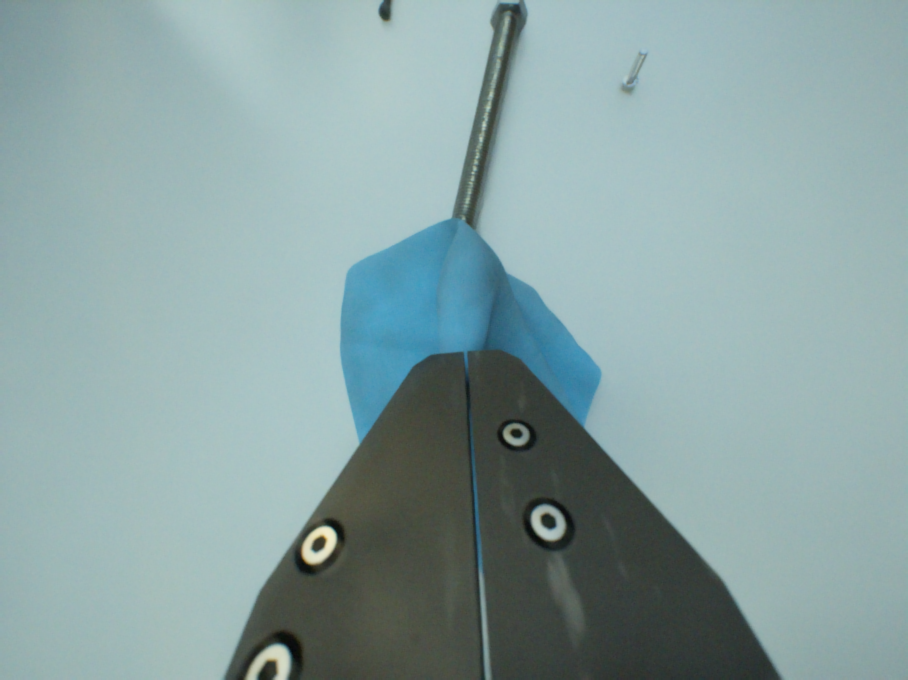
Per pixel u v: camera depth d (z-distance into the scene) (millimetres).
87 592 210
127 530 215
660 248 211
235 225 254
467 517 54
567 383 197
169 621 201
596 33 250
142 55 304
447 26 268
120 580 209
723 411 188
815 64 223
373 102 262
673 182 219
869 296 191
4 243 278
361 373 207
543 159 234
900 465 173
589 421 195
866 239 197
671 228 213
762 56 229
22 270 270
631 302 206
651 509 52
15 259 273
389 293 200
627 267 211
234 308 239
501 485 58
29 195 286
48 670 204
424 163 245
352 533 54
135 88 297
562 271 215
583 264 215
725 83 229
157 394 233
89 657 202
